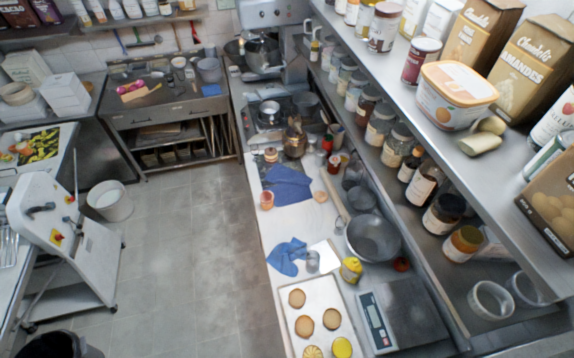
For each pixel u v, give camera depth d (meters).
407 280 1.250
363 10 0.923
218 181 2.923
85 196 2.834
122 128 2.386
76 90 2.137
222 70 2.592
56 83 2.062
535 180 0.496
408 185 0.993
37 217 1.480
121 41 2.481
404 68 0.788
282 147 1.815
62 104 2.126
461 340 1.117
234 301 2.162
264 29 1.958
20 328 1.992
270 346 1.965
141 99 2.326
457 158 0.621
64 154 1.946
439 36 0.834
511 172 0.592
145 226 2.599
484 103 0.606
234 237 2.508
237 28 2.624
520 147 0.638
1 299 1.322
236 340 1.992
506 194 0.557
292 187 1.702
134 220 2.642
